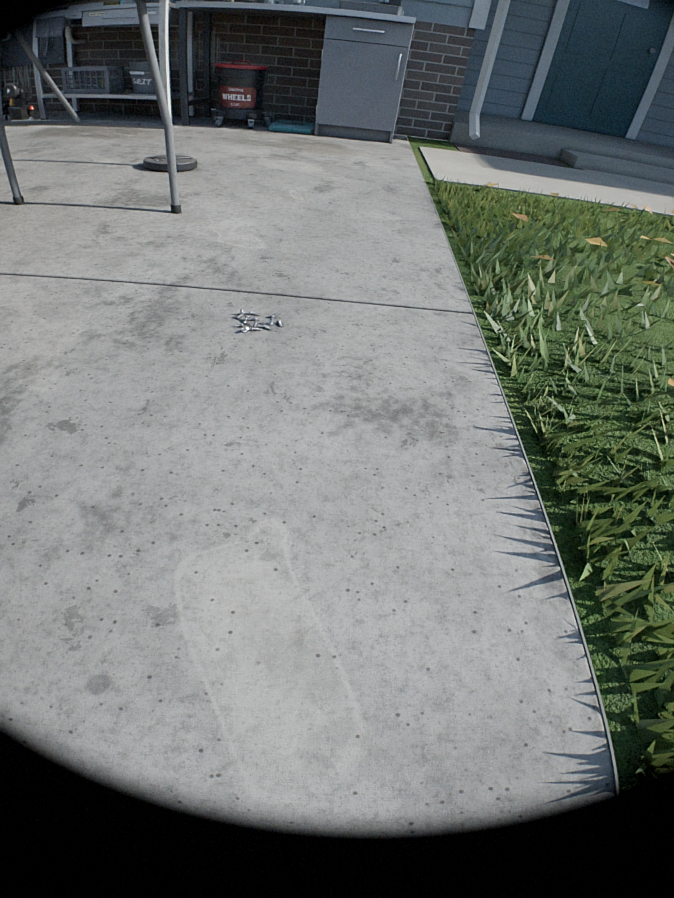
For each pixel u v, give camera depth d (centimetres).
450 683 43.5
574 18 358.3
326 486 62.4
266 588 49.8
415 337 96.9
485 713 41.2
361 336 94.8
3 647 40.1
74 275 102.7
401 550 55.8
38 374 73.8
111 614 45.0
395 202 178.4
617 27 360.9
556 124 432.7
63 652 41.0
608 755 38.0
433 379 85.4
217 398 74.3
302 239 135.0
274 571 51.6
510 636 48.2
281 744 37.2
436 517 60.4
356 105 276.4
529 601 51.8
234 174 189.0
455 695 42.5
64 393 71.0
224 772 34.4
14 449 60.7
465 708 41.5
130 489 58.2
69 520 53.3
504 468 69.0
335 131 294.4
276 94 315.1
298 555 53.7
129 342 84.0
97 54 287.6
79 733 34.9
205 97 307.7
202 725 37.6
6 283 96.9
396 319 102.3
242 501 58.9
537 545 58.4
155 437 66.0
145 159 183.5
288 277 113.2
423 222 161.4
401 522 59.1
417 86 311.2
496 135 327.8
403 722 40.0
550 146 332.5
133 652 42.2
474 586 52.8
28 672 38.6
